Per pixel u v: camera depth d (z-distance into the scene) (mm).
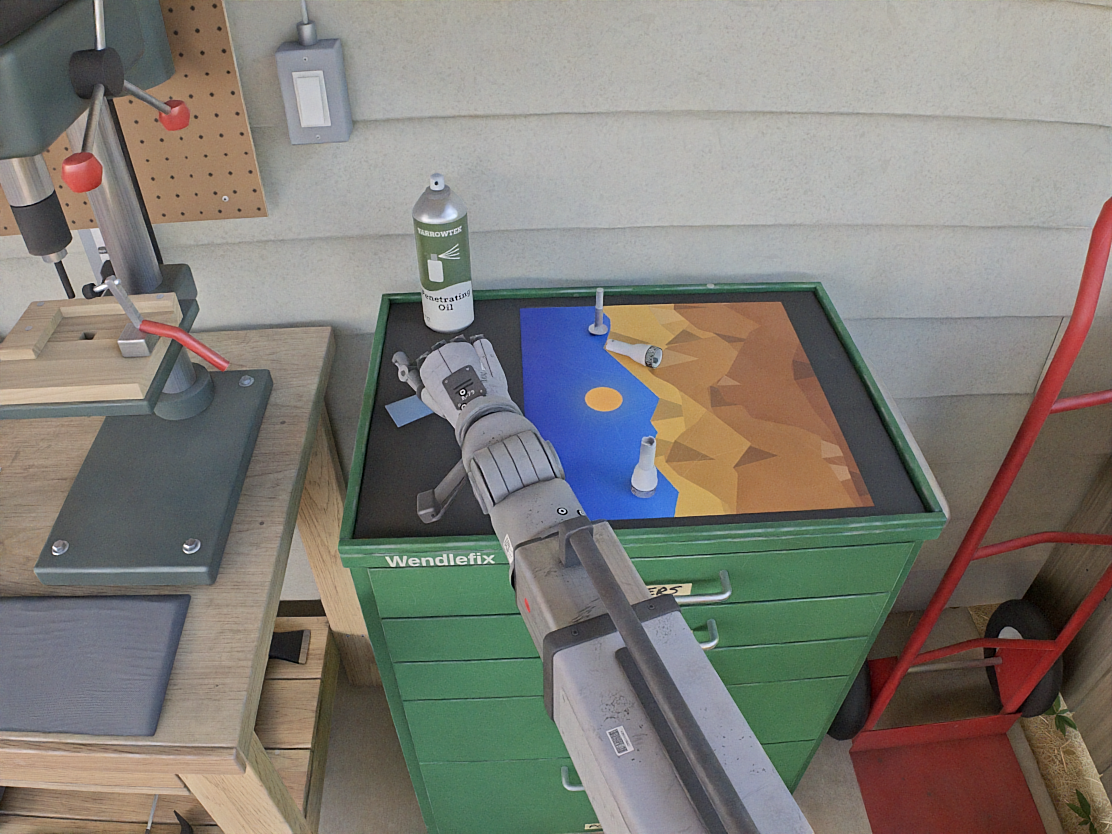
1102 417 1417
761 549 821
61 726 696
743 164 1067
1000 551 1191
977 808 1477
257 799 865
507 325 1077
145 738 695
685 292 1132
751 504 837
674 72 979
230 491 887
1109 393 999
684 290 1130
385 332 1075
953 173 1081
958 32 951
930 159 1068
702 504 838
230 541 869
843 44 961
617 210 1102
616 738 472
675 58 968
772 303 1111
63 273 712
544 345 1042
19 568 837
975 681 1697
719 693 493
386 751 1611
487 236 1130
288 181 1054
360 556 800
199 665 754
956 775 1533
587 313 1095
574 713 503
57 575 805
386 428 929
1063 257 1181
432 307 1039
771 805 437
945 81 990
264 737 1394
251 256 1130
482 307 1109
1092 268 873
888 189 1094
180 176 976
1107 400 998
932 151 1061
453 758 1108
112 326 772
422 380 821
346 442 1372
